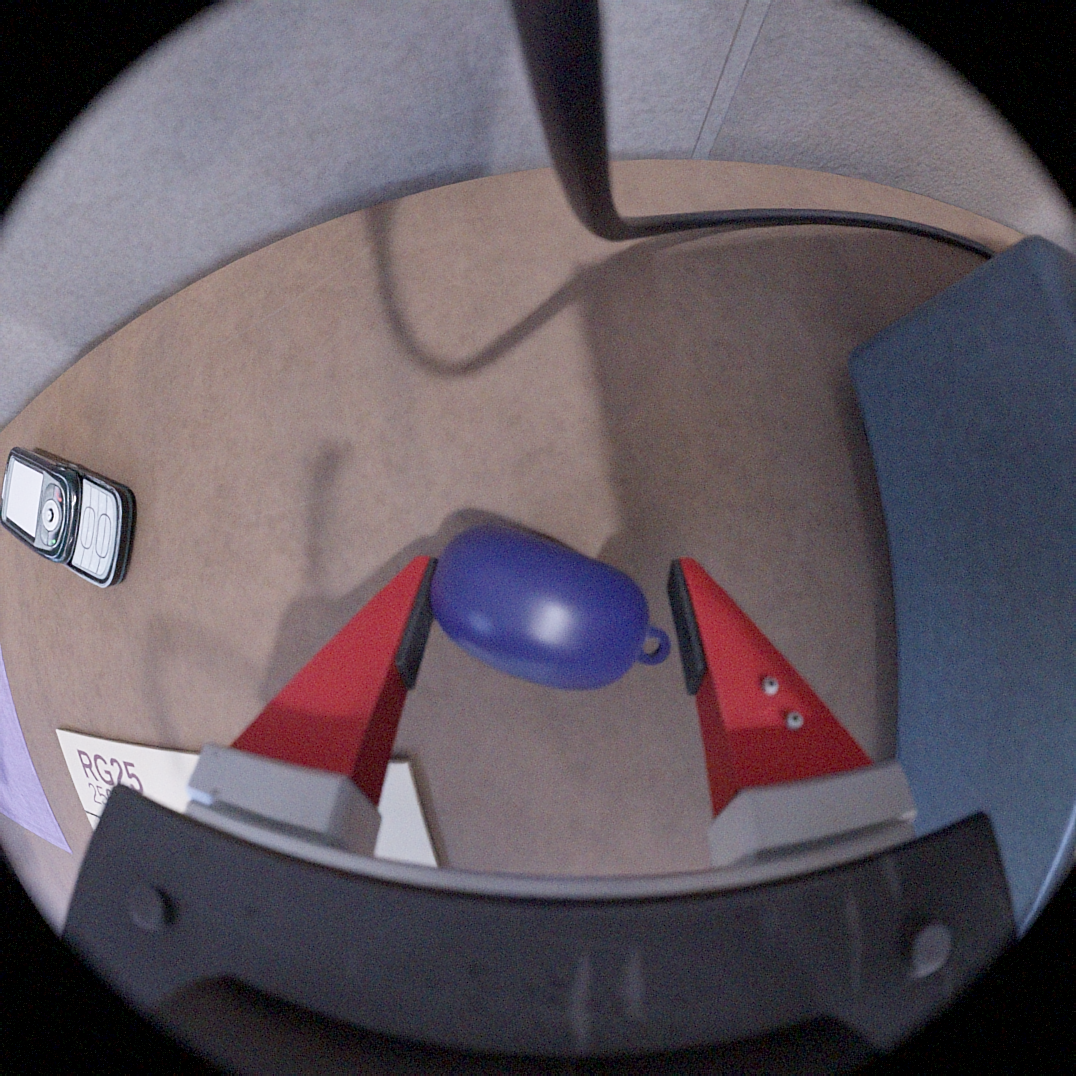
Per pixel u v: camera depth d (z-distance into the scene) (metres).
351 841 0.056
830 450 0.146
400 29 0.079
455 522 0.147
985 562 0.083
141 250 0.130
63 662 0.150
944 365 0.085
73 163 0.061
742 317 0.147
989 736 0.079
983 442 0.078
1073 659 0.051
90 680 0.150
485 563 0.084
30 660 0.151
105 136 0.061
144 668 0.149
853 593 0.145
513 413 0.148
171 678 0.149
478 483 0.148
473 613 0.082
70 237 0.093
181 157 0.095
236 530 0.149
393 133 0.130
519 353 0.148
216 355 0.150
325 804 0.055
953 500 0.093
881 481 0.126
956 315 0.074
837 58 0.085
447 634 0.090
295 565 0.148
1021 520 0.069
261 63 0.072
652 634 0.102
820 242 0.147
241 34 0.055
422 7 0.071
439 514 0.148
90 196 0.082
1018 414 0.063
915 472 0.108
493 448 0.148
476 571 0.084
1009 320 0.057
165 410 0.150
